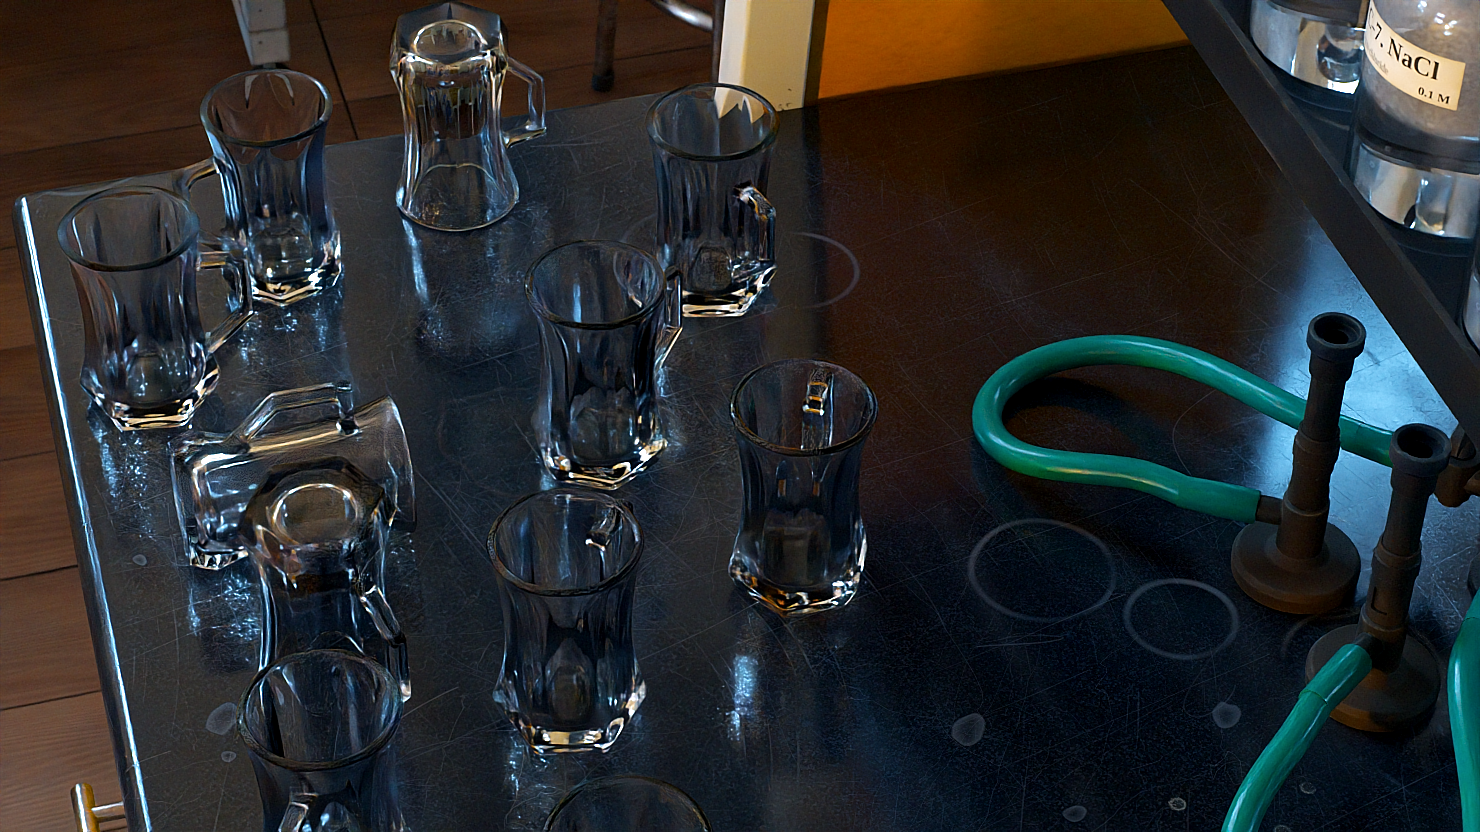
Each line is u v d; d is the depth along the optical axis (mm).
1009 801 1343
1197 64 1765
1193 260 1630
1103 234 1645
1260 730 1377
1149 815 1338
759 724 1376
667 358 1564
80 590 2588
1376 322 1593
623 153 1695
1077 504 1486
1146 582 1447
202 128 3080
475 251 1628
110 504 1478
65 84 3134
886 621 1425
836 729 1374
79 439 1513
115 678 1394
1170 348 1519
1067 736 1373
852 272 1618
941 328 1585
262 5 3036
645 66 3170
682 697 1388
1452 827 1335
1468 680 1323
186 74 3150
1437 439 1309
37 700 2493
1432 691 1381
